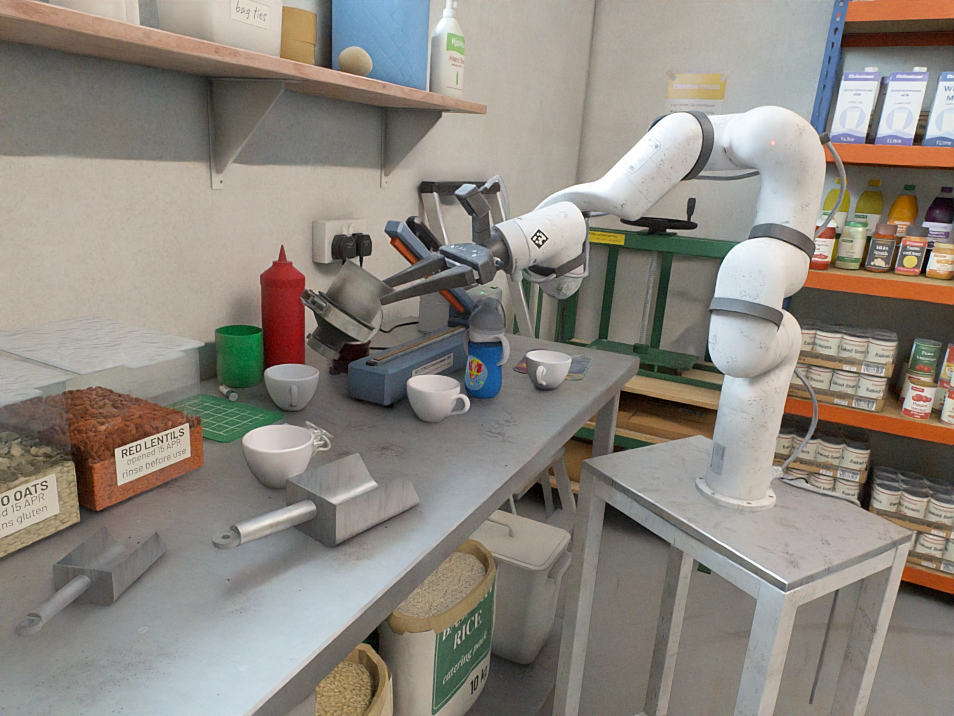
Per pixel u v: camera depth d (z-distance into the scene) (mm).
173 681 547
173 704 525
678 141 992
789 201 983
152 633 598
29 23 707
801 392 2288
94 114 995
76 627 600
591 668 1887
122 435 801
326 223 1442
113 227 1052
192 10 951
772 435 1080
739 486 1101
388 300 944
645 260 2861
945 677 1954
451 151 1924
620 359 1550
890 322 2515
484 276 945
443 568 1412
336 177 1500
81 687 536
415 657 1239
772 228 995
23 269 946
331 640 607
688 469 1232
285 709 563
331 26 1361
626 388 2383
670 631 1476
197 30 956
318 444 984
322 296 934
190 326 1218
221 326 1283
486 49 1996
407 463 957
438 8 1735
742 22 2514
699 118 997
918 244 2153
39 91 923
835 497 1162
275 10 1046
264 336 1260
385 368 1138
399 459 968
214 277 1246
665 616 1483
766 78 2518
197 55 872
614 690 1814
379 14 1278
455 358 1335
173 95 1103
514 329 2494
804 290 2617
